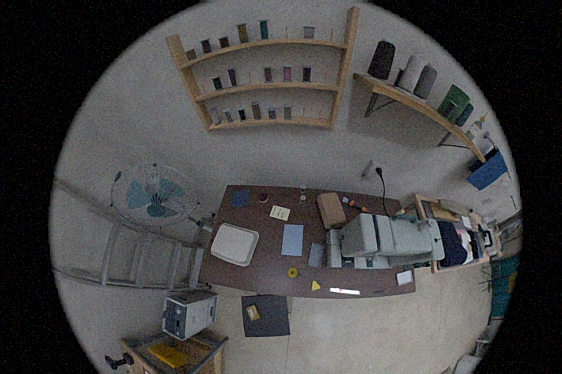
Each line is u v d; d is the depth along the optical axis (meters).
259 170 0.628
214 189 0.824
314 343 0.959
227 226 0.554
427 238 0.271
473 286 0.839
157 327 0.676
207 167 0.613
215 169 0.629
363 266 0.460
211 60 0.169
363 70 0.178
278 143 0.466
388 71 0.126
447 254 0.373
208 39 0.100
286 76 0.217
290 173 0.632
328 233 0.549
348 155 0.475
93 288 0.235
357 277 0.515
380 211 0.636
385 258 0.466
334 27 0.088
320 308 1.088
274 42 0.130
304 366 0.866
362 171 0.545
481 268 0.900
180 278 1.075
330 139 0.421
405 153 0.384
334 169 0.567
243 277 0.533
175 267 0.790
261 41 0.126
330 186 0.694
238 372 0.835
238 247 0.515
